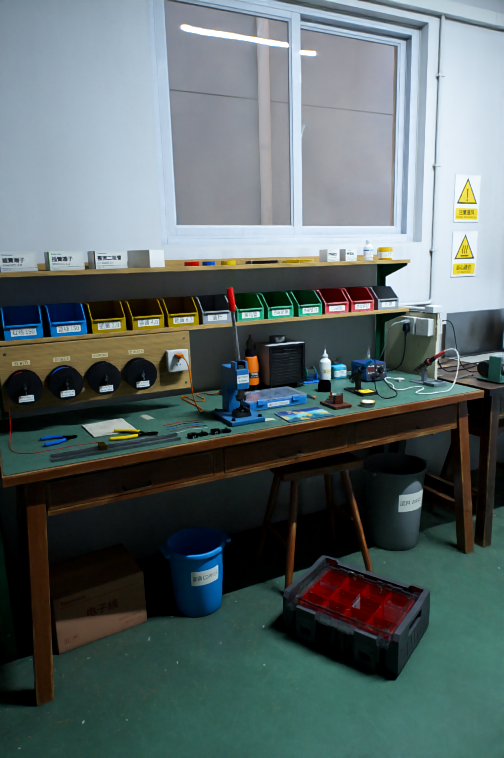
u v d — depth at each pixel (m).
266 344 2.503
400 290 3.009
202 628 2.077
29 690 1.797
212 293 2.519
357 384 2.448
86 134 2.165
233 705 1.710
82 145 2.165
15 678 1.852
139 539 2.569
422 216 2.988
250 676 1.828
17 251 2.127
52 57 2.066
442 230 3.069
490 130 3.100
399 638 1.767
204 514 2.701
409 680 1.789
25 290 2.164
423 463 2.614
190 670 1.863
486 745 1.543
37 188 2.120
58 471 1.640
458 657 1.885
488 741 1.555
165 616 2.154
